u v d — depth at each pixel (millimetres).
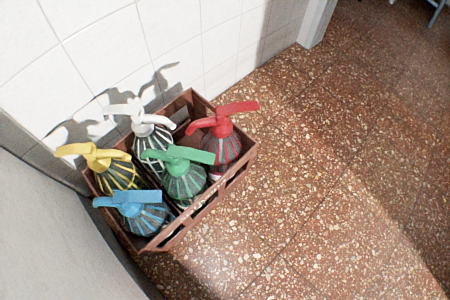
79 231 382
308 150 717
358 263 545
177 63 540
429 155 724
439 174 684
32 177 340
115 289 330
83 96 393
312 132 751
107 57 379
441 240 559
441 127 799
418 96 881
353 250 564
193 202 430
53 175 451
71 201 451
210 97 781
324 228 597
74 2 261
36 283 174
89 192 606
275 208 625
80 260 304
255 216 612
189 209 424
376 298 490
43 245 240
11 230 195
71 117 401
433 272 508
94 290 271
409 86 908
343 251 564
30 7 213
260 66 893
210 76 690
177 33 469
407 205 627
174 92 613
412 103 854
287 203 632
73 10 269
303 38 947
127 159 382
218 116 380
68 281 233
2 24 195
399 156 717
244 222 604
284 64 907
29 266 183
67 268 254
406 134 767
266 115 776
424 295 475
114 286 336
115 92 453
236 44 667
